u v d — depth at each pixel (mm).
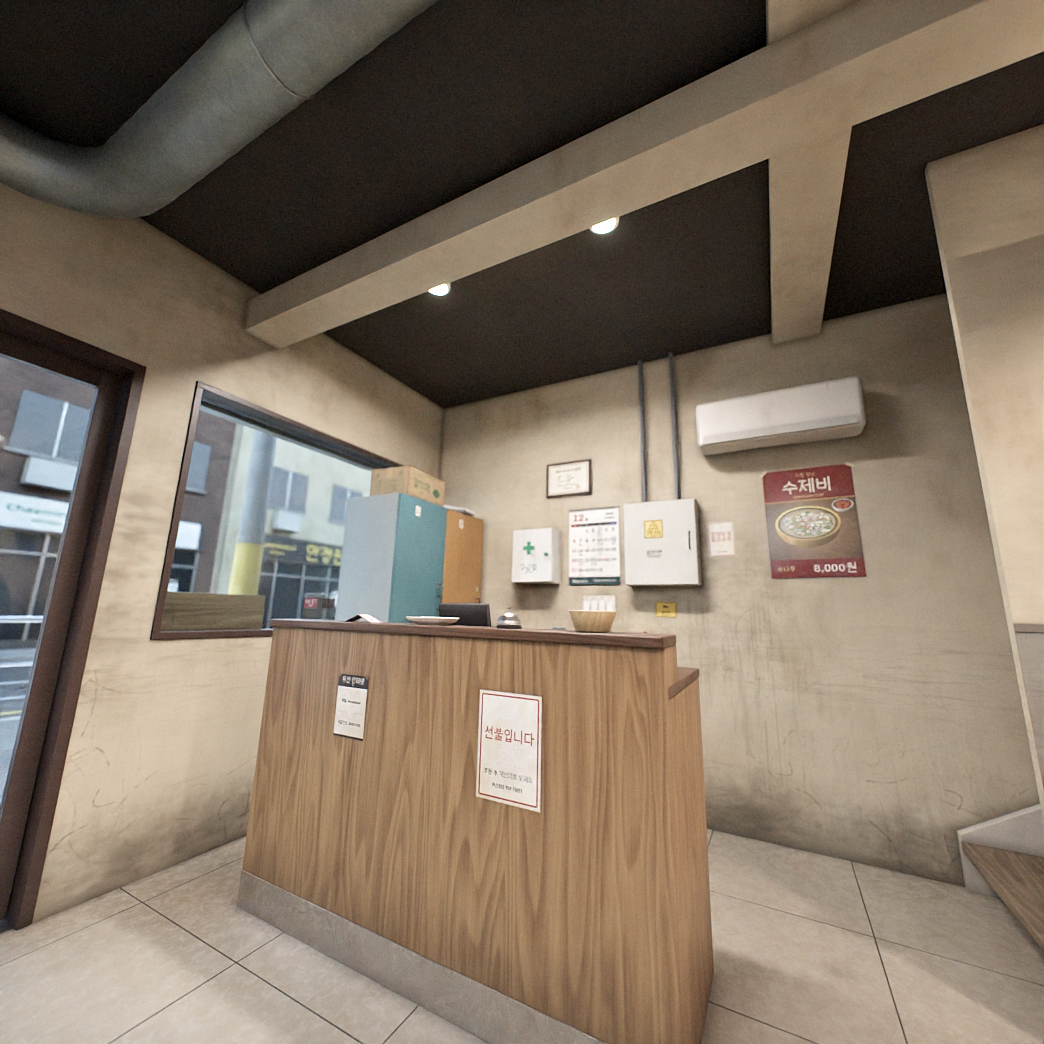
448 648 1495
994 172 1614
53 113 1621
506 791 1307
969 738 2045
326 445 2956
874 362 2489
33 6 1330
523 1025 1169
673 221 2002
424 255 1883
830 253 2053
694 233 2062
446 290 2423
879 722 2200
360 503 2858
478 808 1341
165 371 2094
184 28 1372
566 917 1171
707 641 2620
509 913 1241
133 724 1895
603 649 1255
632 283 2382
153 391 2046
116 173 1555
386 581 2633
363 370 3152
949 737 2076
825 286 2257
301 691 1779
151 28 1374
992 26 1118
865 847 2140
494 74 1470
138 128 1442
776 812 2323
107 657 1838
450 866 1348
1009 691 2014
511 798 1296
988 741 2016
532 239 1789
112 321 1934
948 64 1196
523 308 2599
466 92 1523
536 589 3192
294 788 1701
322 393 2841
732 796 2424
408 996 1331
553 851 1217
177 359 2141
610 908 1128
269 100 1299
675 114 1413
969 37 1140
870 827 2145
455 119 1608
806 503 2515
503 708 1359
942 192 1677
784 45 1286
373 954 1411
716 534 2703
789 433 2450
